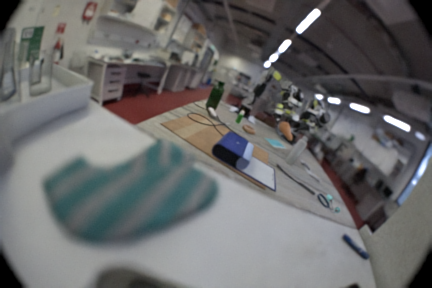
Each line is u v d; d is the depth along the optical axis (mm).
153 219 97
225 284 75
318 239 147
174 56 3048
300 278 86
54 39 553
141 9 1450
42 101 80
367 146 3140
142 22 1713
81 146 122
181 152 195
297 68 6279
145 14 1618
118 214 81
